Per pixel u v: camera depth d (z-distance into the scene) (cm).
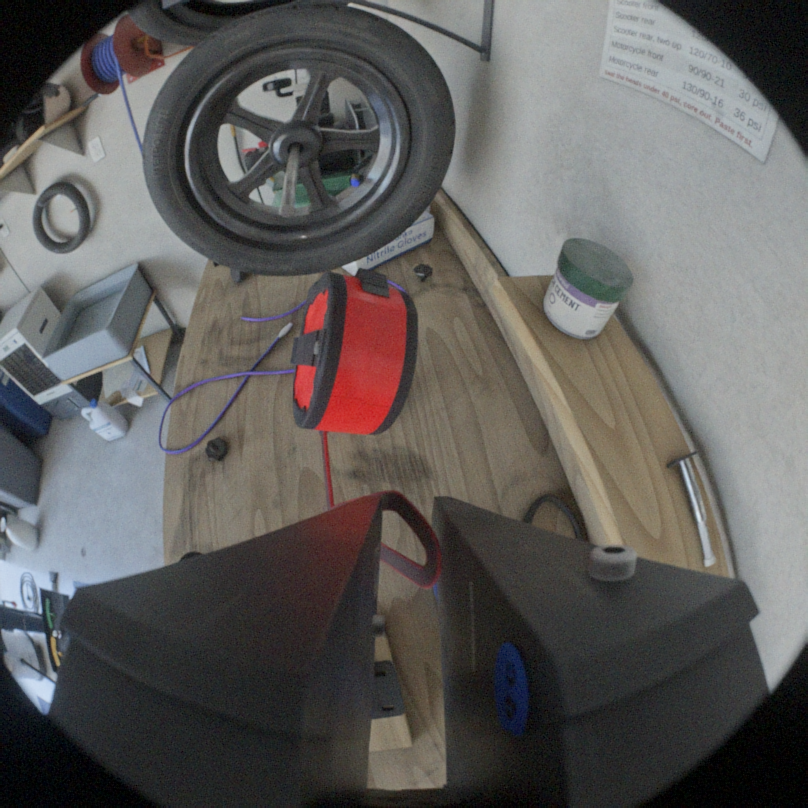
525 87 27.9
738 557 14.7
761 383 13.4
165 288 137.3
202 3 15.1
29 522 95.9
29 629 34.6
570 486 40.4
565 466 41.2
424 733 24.4
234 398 47.8
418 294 59.3
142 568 104.2
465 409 47.0
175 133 22.3
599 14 9.9
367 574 5.5
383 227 42.0
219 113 24.4
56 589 85.8
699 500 16.5
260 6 23.1
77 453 130.1
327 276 14.6
